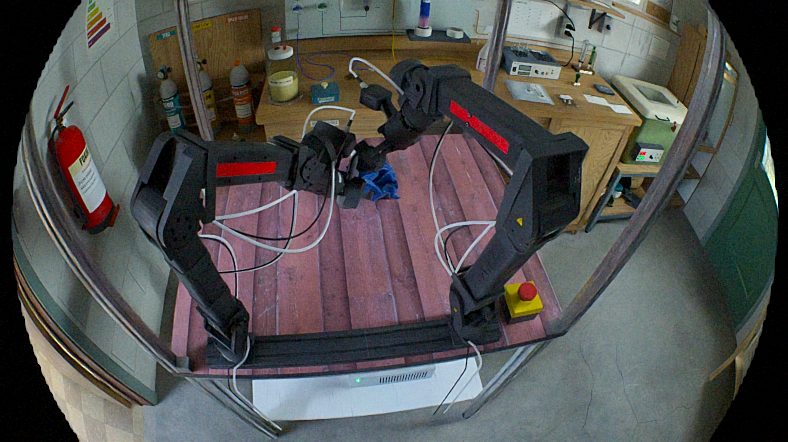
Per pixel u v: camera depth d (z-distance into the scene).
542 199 0.392
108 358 1.007
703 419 1.224
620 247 0.558
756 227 1.446
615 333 1.701
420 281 0.835
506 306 0.771
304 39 1.537
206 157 0.376
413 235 0.918
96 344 0.960
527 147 0.370
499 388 1.109
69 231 0.332
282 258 0.851
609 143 1.579
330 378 1.304
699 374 1.462
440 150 1.138
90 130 1.014
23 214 0.527
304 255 0.861
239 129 1.708
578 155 0.397
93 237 1.060
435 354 0.723
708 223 2.068
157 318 1.562
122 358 1.138
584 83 1.615
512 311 0.742
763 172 1.275
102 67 1.019
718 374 1.419
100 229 0.966
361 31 1.464
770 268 1.160
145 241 1.534
